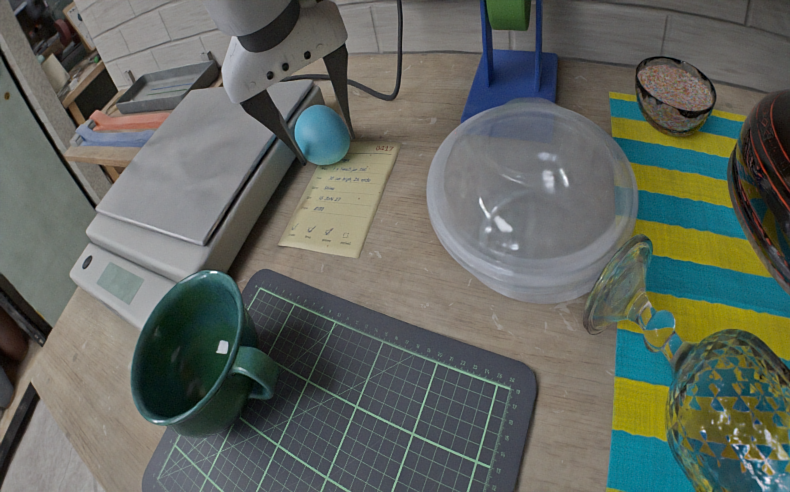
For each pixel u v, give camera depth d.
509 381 0.269
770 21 0.334
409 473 0.247
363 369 0.299
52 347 0.392
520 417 0.253
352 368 0.302
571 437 0.239
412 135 0.464
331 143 0.423
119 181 0.478
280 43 0.282
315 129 0.421
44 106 1.348
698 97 0.351
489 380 0.273
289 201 0.442
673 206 0.324
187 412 0.225
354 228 0.394
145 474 0.274
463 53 0.561
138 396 0.241
